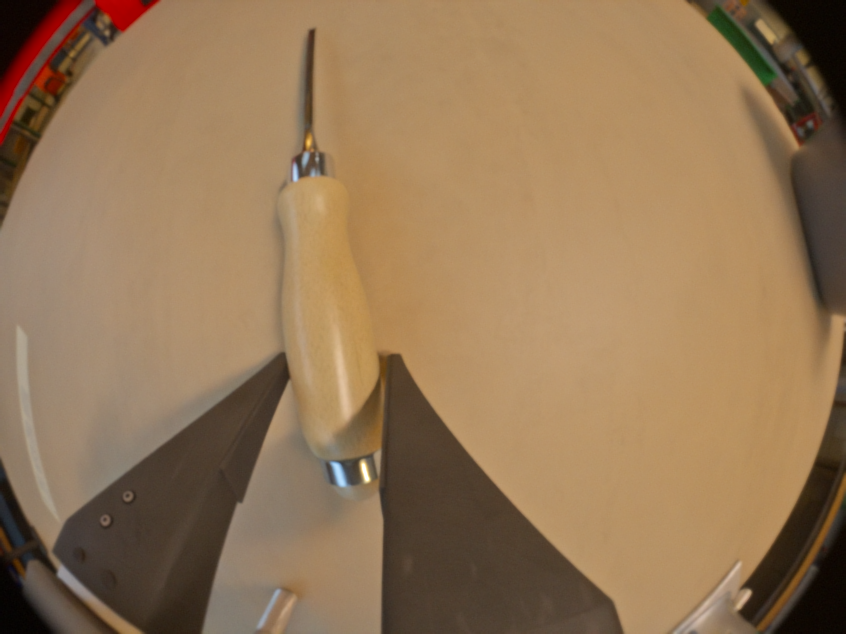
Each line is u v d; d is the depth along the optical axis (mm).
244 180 126
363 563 120
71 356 122
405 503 53
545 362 124
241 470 65
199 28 133
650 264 126
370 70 129
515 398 123
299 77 129
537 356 124
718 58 139
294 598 114
